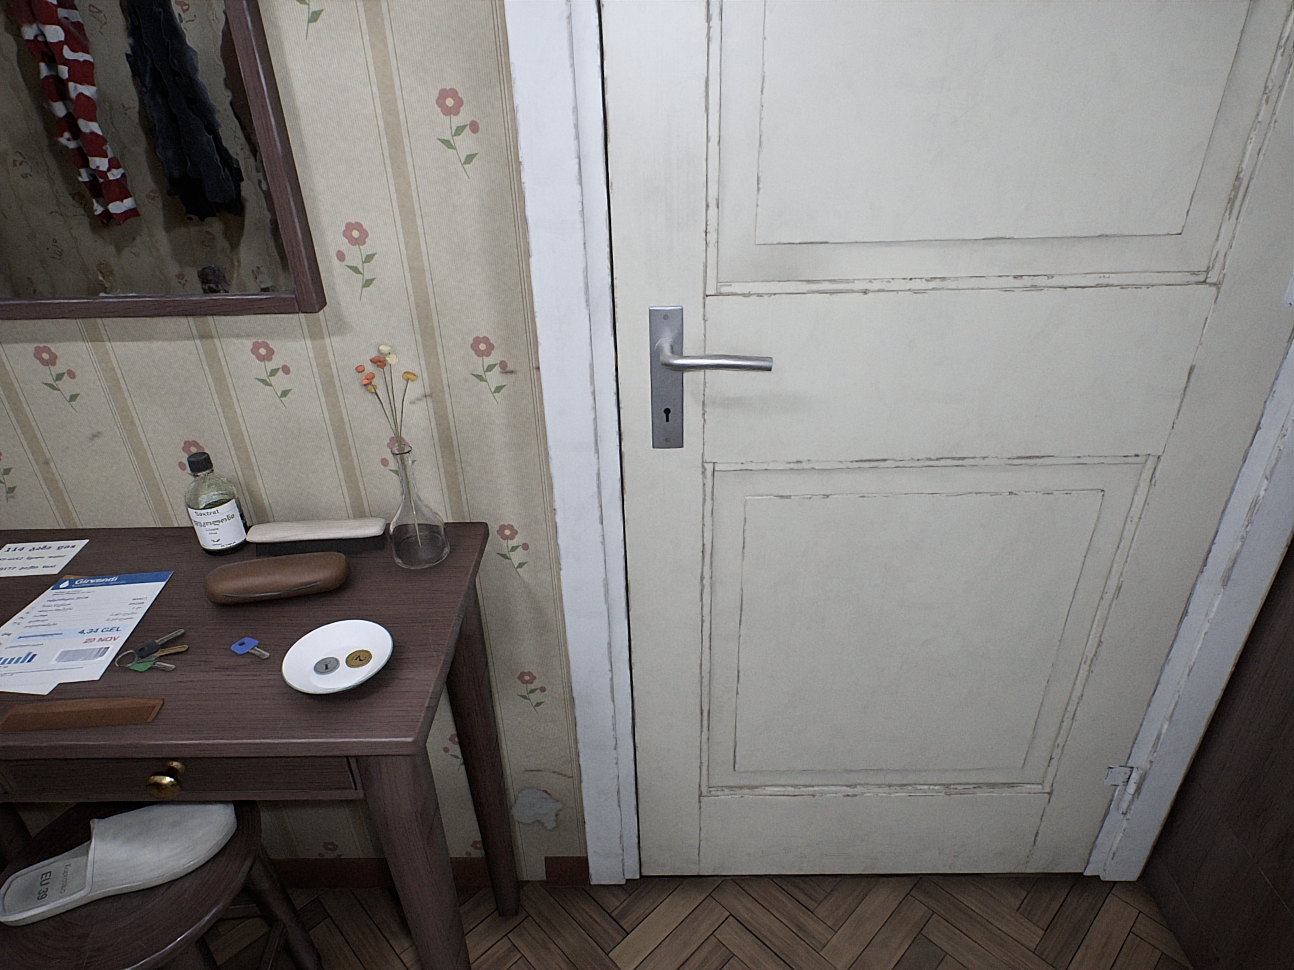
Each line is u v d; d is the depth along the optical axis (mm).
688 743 1296
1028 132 845
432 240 901
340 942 1385
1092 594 1157
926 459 1038
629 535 1097
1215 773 1247
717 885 1458
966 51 809
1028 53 809
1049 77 820
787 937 1371
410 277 922
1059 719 1280
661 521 1085
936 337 953
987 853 1426
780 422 1010
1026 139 849
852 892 1438
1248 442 1018
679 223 890
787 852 1430
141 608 936
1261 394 985
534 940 1378
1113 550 1118
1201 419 1002
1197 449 1023
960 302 932
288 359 974
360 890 1467
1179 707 1229
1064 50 807
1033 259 920
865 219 891
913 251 917
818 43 807
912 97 830
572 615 1152
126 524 1095
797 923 1392
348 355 970
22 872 1001
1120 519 1093
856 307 936
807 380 982
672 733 1285
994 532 1095
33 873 1004
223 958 1365
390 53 809
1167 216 886
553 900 1440
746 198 890
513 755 1312
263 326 953
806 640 1193
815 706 1259
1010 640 1189
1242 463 1037
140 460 1045
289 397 999
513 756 1313
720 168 875
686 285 925
